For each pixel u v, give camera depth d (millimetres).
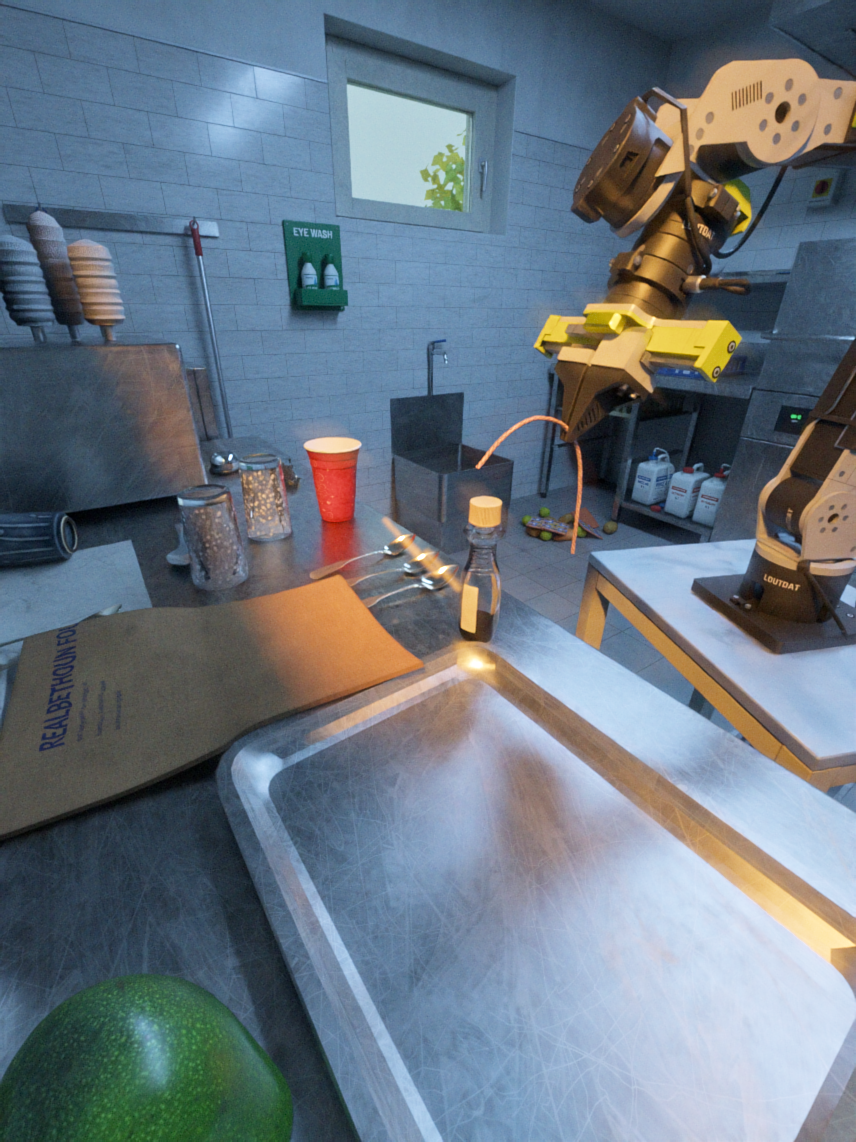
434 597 538
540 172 2630
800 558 514
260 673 413
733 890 264
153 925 248
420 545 657
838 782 419
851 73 2025
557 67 2456
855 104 335
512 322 2909
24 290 663
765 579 549
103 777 320
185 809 307
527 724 370
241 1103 160
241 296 2092
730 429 3035
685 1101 192
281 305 2191
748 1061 202
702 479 2686
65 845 285
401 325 2537
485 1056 204
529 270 2833
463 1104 191
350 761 339
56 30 1526
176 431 750
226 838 290
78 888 264
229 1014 178
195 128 1800
